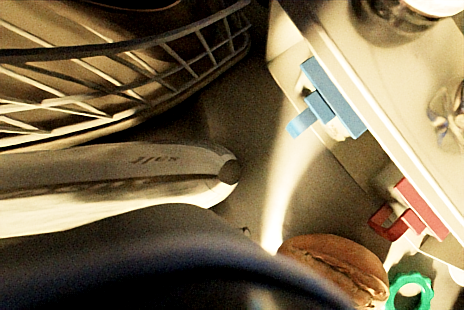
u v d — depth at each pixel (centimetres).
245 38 25.1
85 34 19.9
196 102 23.8
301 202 30.9
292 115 30.8
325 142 32.6
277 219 29.0
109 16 14.4
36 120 18.8
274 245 28.5
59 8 14.6
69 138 18.4
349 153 34.3
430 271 41.2
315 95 23.2
